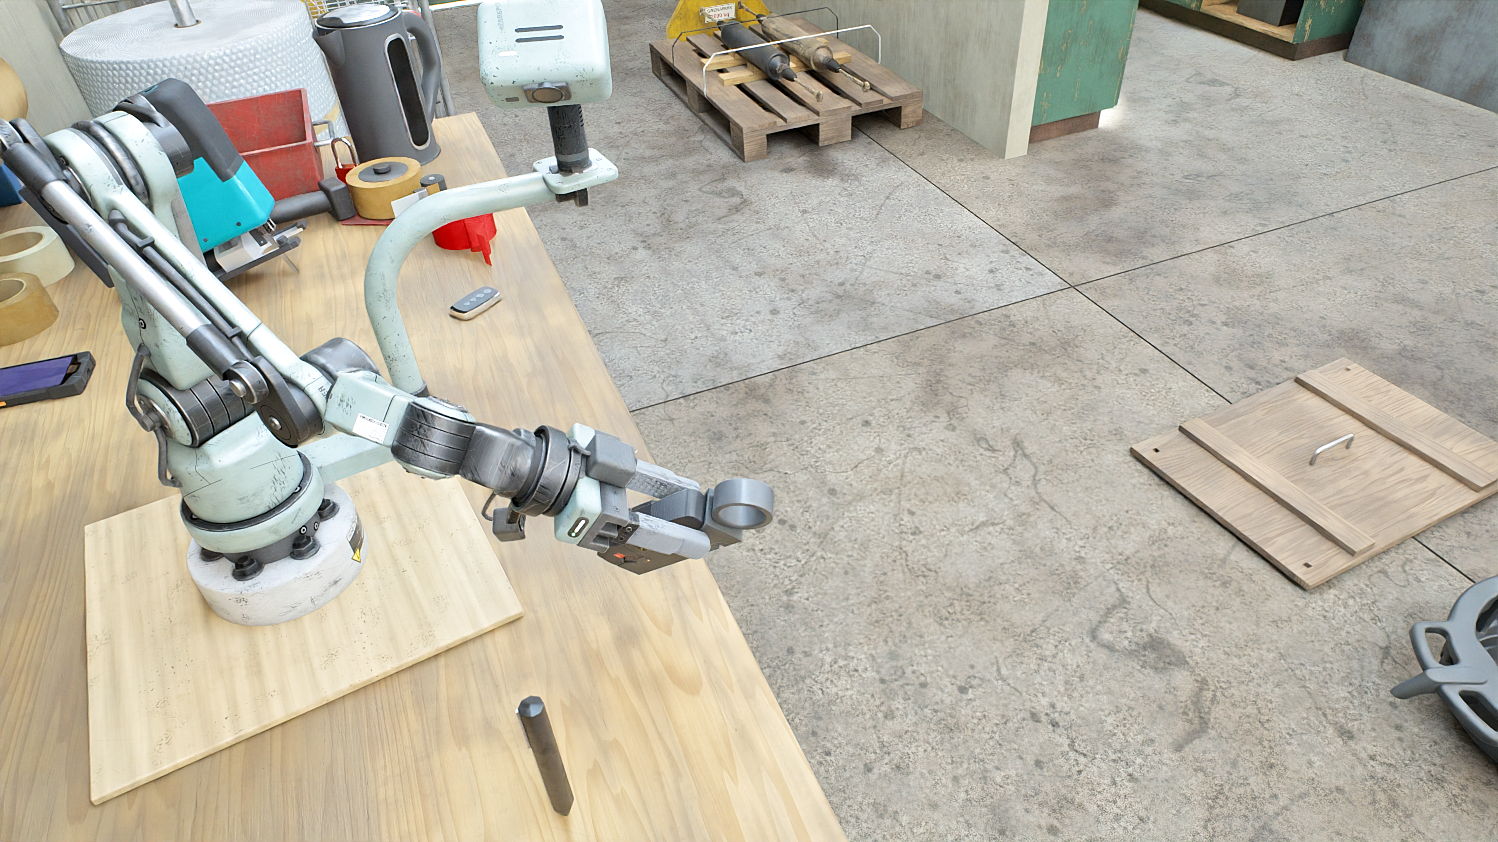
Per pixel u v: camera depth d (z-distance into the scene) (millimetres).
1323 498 2100
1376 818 1565
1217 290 2834
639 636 807
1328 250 2983
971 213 3294
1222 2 4647
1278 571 1983
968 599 1965
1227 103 3943
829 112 3727
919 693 1794
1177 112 3895
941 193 3425
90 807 708
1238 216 3183
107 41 1792
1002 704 1767
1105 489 2198
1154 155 3586
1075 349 2635
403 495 947
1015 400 2472
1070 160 3588
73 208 546
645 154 3827
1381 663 1796
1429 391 2418
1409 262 2904
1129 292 2850
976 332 2724
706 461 2343
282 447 786
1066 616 1918
